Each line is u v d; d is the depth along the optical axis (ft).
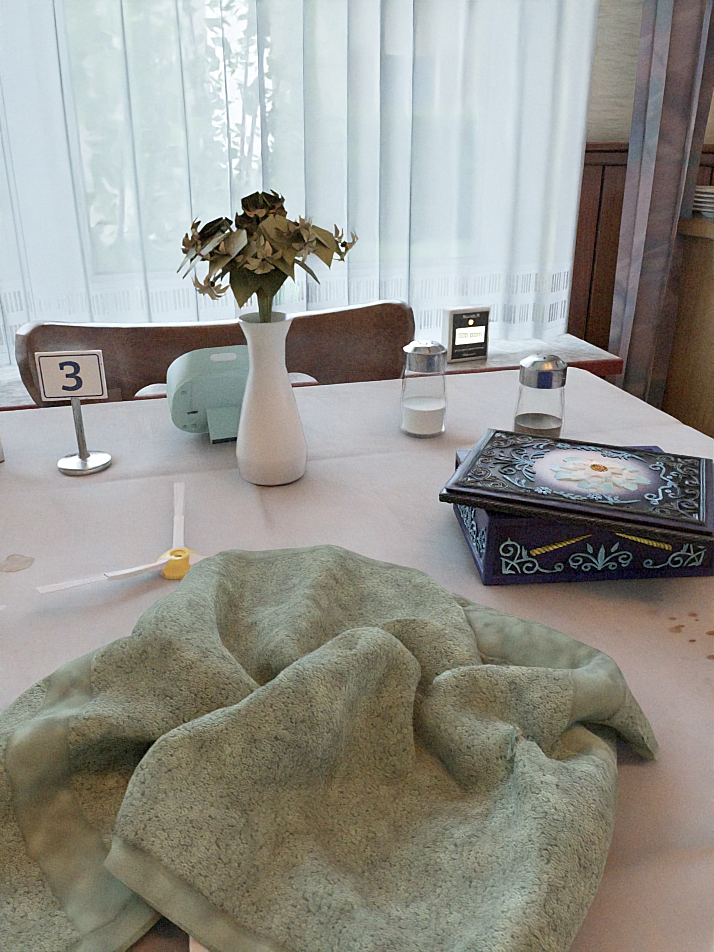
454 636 1.227
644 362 5.323
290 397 1.950
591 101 5.163
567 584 1.562
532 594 1.529
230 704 1.030
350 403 2.608
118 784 1.048
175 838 0.873
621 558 1.557
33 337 2.647
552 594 1.529
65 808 1.010
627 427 2.407
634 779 1.083
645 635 1.400
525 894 0.796
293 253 1.706
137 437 2.317
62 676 1.111
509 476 1.564
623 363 5.329
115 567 1.621
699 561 1.570
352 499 1.926
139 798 0.896
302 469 2.020
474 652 1.216
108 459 2.114
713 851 0.964
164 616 1.102
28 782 0.975
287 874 0.886
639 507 1.434
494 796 0.986
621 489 1.507
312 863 0.892
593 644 1.376
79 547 1.699
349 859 0.932
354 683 1.058
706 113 4.762
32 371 2.660
